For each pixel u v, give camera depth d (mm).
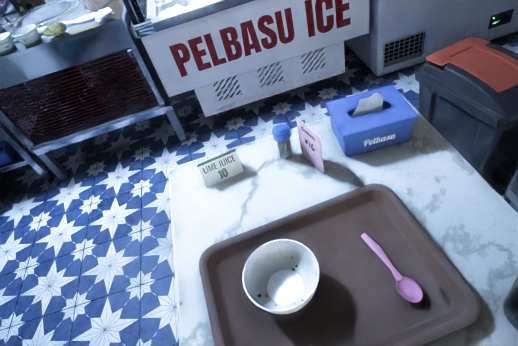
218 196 751
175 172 833
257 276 575
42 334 1451
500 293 502
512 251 538
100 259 1653
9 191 2174
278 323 540
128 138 2280
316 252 608
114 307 1464
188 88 1960
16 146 1927
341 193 685
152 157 2090
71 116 2065
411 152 716
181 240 693
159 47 1767
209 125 2181
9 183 2232
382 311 519
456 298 501
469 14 1971
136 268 1574
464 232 576
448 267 521
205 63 1880
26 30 1639
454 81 1240
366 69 2222
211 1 1647
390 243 589
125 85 1869
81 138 1964
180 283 628
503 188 1442
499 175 1423
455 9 1930
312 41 1931
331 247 608
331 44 1969
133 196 1897
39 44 1592
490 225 574
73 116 2060
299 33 1882
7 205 2084
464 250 555
